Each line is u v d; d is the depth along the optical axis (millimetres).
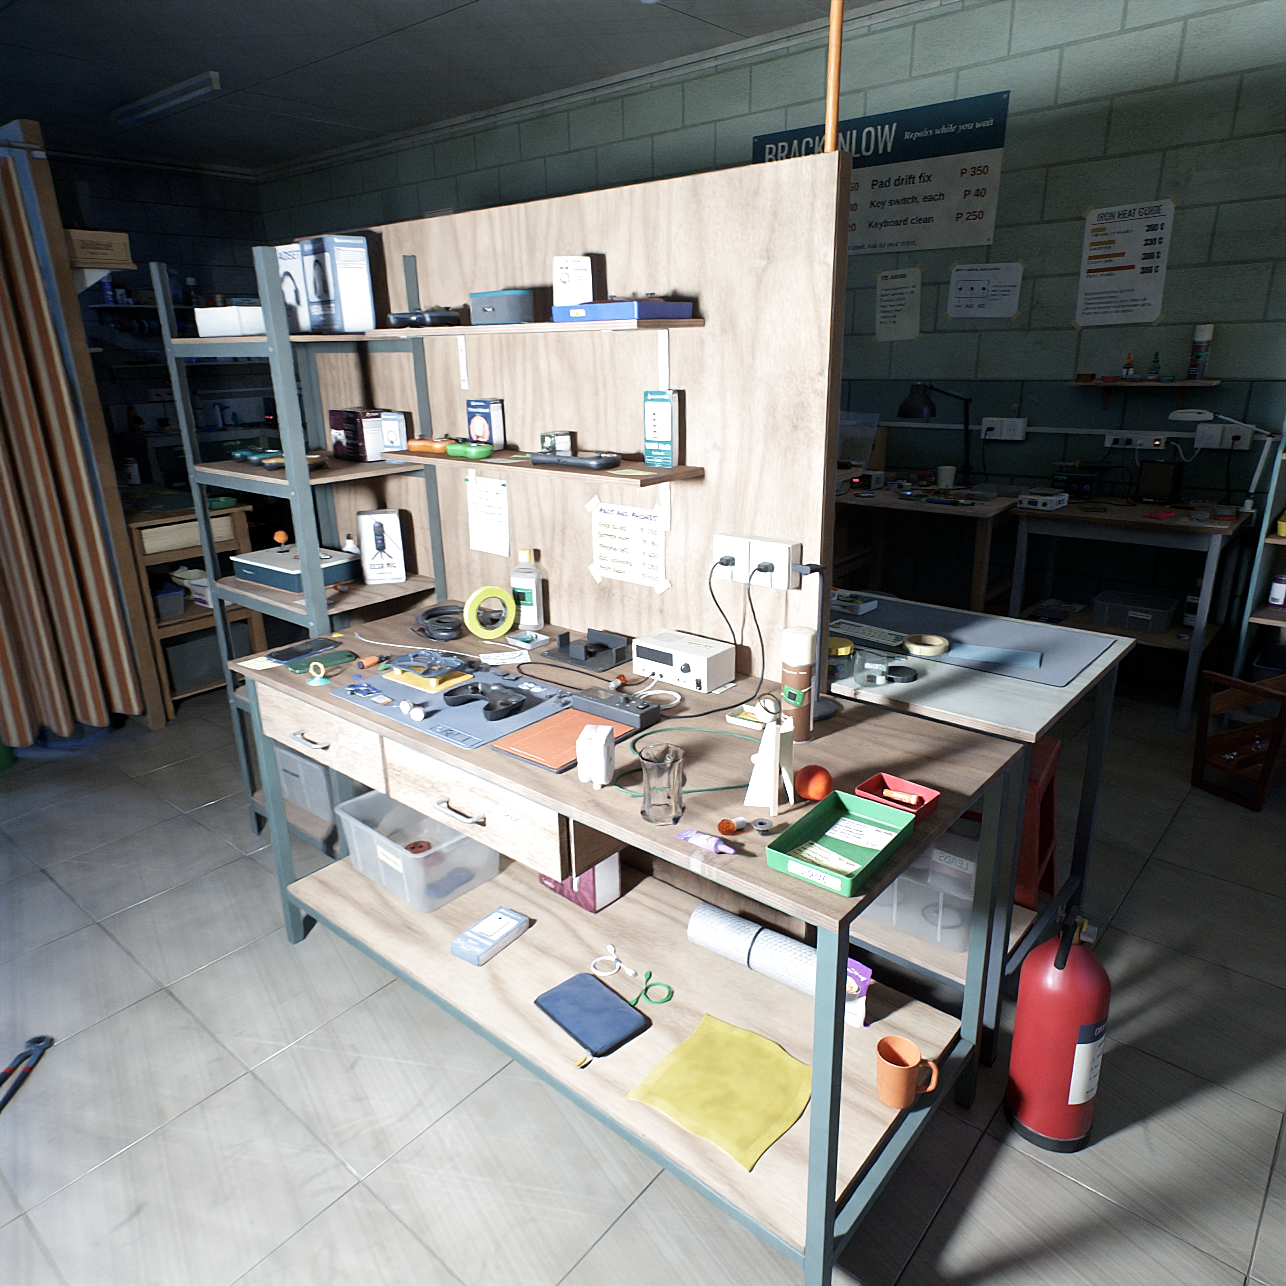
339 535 2811
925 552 4337
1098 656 1942
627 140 4855
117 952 2282
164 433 6559
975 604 3667
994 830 1572
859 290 4228
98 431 3242
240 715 2713
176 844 2764
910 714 1774
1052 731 3370
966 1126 1723
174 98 5091
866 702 1832
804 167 1546
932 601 4308
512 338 2103
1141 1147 1676
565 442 2015
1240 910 2333
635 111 4778
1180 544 3206
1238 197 3258
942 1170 1636
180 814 2941
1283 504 3315
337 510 2782
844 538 4286
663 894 2153
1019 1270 1466
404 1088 1840
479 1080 1854
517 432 2171
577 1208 1580
